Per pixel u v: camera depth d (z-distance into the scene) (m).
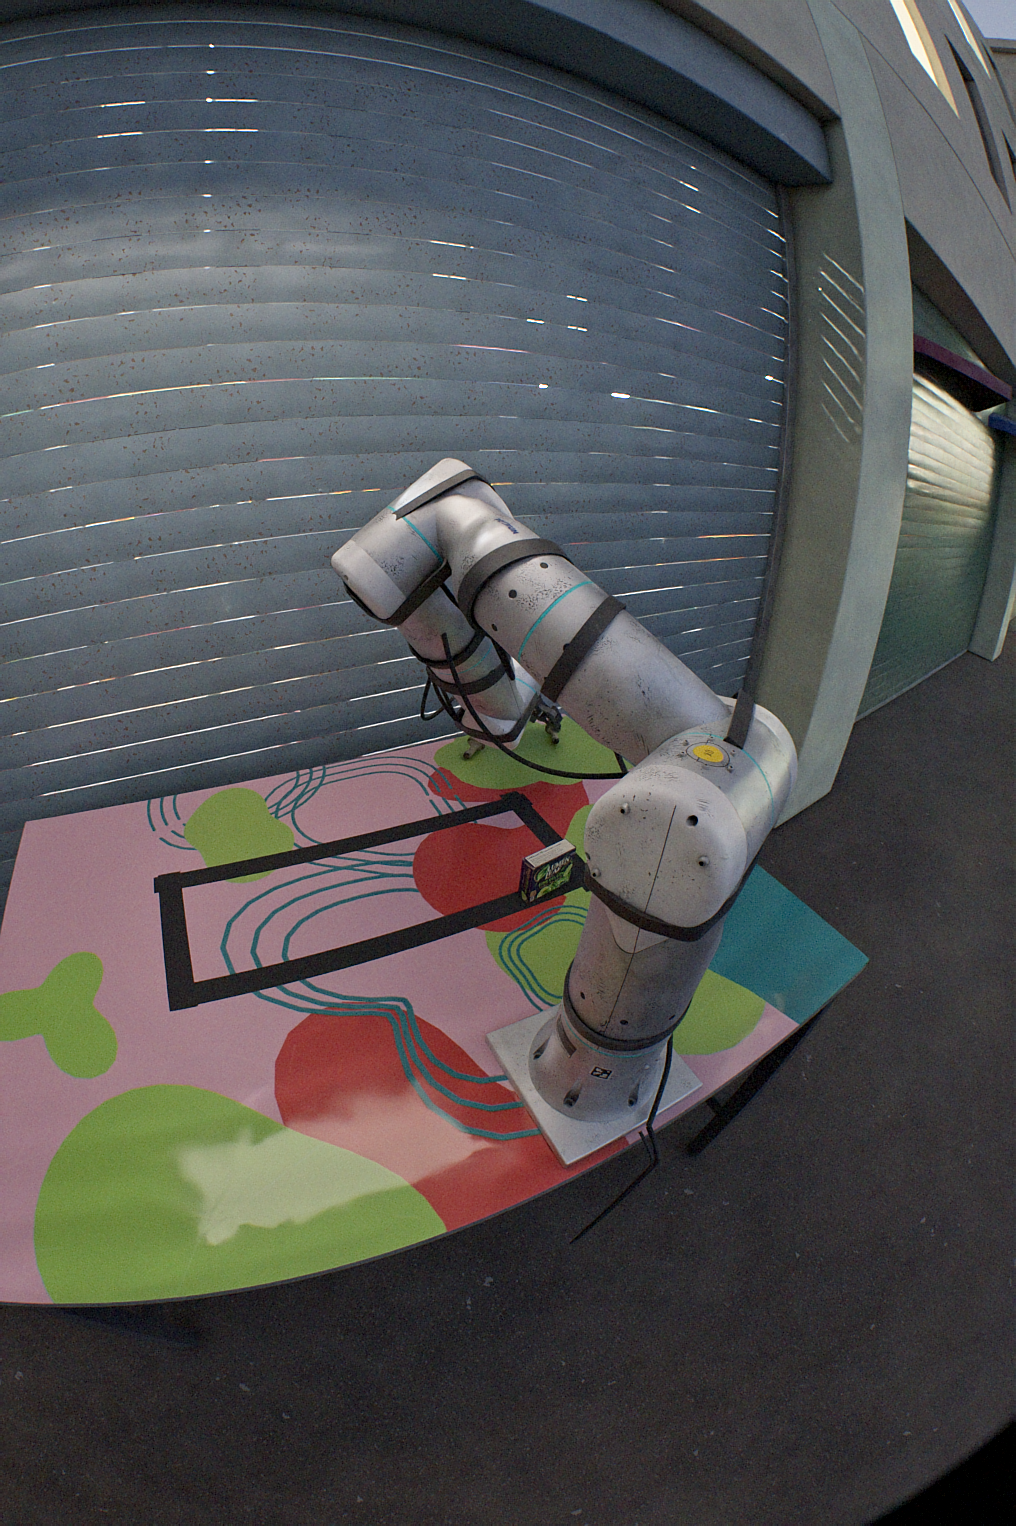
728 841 0.328
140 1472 0.284
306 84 0.721
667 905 0.360
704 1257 0.703
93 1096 0.535
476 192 0.940
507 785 1.118
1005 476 2.888
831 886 1.634
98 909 0.823
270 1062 0.604
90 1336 0.566
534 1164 0.473
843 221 1.038
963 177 1.123
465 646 0.730
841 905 1.545
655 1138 0.457
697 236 1.151
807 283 1.271
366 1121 0.534
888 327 1.192
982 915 1.303
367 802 1.084
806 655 1.714
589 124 0.923
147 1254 0.369
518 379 1.160
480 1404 0.495
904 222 1.060
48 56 0.507
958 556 2.772
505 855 0.937
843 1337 0.384
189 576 1.073
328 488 1.110
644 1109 0.501
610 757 1.191
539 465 1.263
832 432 1.406
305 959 0.753
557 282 1.089
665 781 0.358
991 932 1.222
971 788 1.969
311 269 0.915
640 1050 0.455
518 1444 0.397
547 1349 0.592
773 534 1.689
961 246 1.264
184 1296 0.334
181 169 0.738
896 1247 0.520
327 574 1.182
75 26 0.486
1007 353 1.813
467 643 0.728
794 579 1.702
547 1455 0.361
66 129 0.613
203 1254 0.380
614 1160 0.973
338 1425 0.461
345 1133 0.521
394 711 1.377
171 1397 0.476
